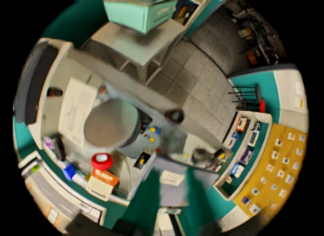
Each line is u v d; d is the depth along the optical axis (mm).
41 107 157
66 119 210
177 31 347
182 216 1238
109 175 266
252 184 660
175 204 322
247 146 1134
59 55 140
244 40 1312
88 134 150
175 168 276
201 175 309
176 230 830
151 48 349
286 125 403
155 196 51
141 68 397
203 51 1182
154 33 332
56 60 141
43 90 146
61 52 139
